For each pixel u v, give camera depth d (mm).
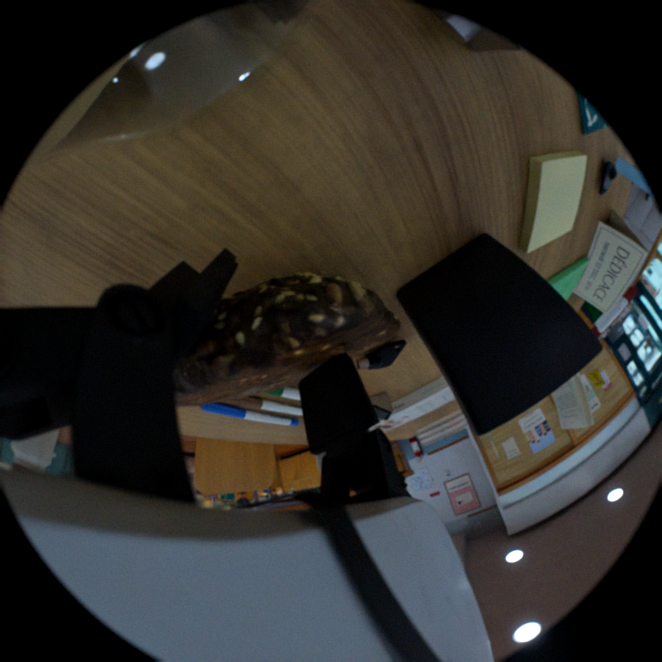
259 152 53
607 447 1092
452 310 100
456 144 58
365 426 72
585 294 180
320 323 52
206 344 50
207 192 59
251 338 52
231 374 53
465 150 60
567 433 1697
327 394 88
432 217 90
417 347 202
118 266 65
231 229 75
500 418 69
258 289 62
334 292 55
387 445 75
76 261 50
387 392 289
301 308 52
